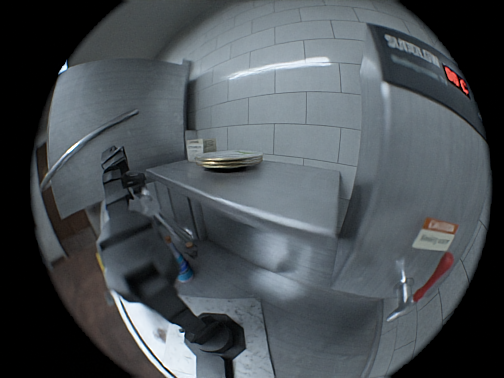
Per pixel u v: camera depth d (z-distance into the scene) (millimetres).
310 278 474
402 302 84
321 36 231
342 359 135
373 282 151
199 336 172
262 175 283
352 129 302
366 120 196
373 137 152
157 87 365
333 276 212
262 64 359
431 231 86
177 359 125
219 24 354
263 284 512
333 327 280
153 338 171
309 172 318
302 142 386
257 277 548
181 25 438
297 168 354
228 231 644
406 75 61
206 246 718
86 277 506
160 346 152
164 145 479
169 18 305
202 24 390
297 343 248
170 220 873
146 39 415
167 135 479
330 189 215
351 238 189
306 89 328
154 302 85
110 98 217
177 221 883
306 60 291
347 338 215
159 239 138
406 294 89
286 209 154
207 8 324
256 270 587
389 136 107
